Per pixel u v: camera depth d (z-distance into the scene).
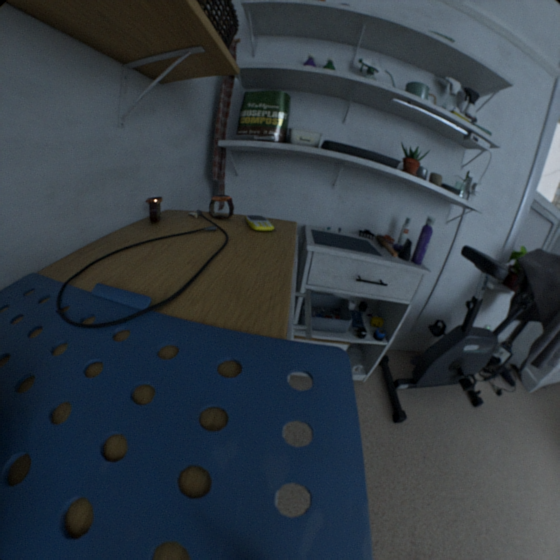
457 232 0.869
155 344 0.135
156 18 0.116
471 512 0.341
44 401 0.064
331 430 0.099
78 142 0.203
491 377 0.995
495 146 0.464
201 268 0.246
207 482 0.067
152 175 0.461
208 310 0.187
